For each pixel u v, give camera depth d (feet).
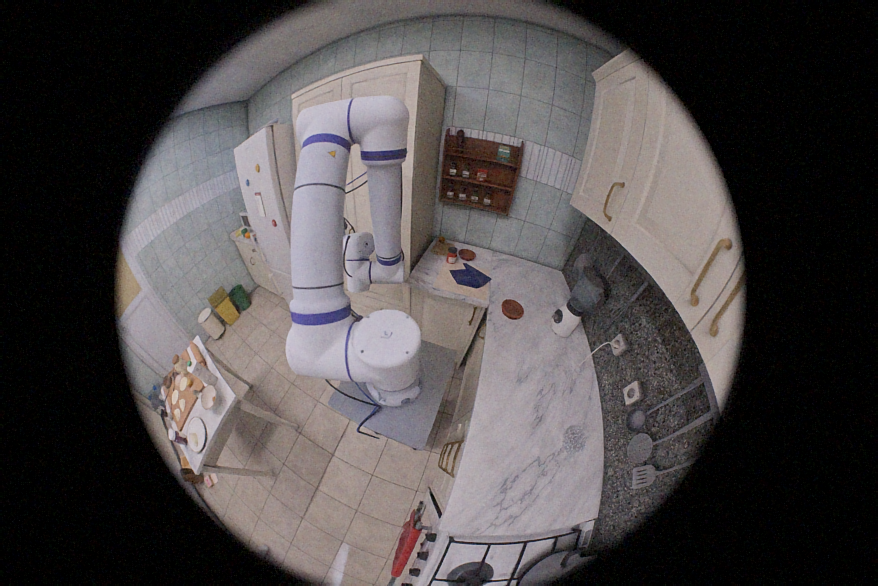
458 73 1.974
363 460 3.005
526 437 1.482
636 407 0.913
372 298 4.752
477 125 2.713
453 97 2.399
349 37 1.274
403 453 3.277
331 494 2.154
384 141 1.103
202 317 3.550
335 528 1.452
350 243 2.185
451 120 2.772
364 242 2.188
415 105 1.746
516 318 2.761
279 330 5.330
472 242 4.543
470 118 2.646
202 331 3.811
